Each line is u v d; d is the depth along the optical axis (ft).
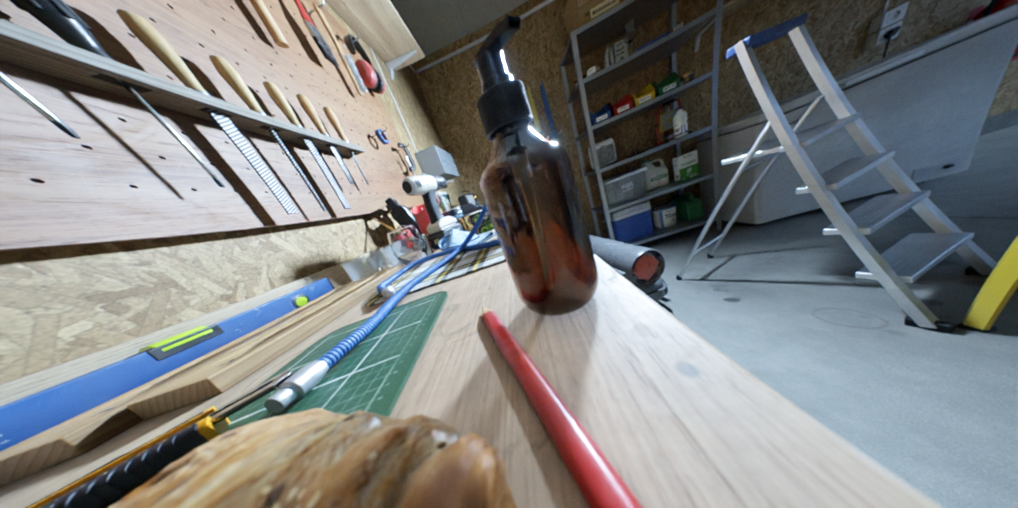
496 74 0.425
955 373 2.829
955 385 2.747
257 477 0.216
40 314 1.113
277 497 0.200
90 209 1.203
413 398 0.443
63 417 0.992
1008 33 5.305
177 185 1.423
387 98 4.589
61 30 1.286
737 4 6.289
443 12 5.968
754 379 0.286
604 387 0.326
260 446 0.239
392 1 5.341
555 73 7.066
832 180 3.359
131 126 1.393
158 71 1.580
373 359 0.619
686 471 0.231
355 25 4.158
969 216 4.809
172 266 1.367
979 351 2.975
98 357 1.124
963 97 5.535
